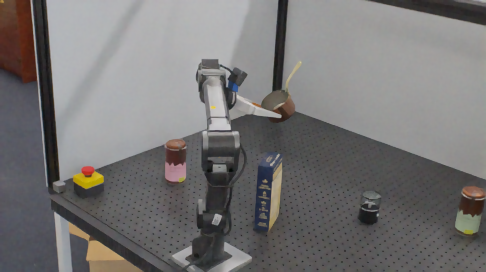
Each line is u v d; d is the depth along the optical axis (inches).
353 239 75.46
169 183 85.55
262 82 109.12
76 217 78.39
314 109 108.00
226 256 69.70
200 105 99.78
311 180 88.26
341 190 86.06
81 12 79.23
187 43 93.75
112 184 84.85
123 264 112.01
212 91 65.02
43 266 122.19
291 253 72.34
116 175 87.14
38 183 150.90
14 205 141.59
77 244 129.20
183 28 92.28
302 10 104.14
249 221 78.05
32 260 123.74
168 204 80.84
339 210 81.32
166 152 84.20
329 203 82.80
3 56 215.11
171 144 83.94
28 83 210.32
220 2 96.06
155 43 89.35
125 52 86.05
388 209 82.07
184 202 81.46
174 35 91.44
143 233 74.70
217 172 59.80
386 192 86.10
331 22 101.00
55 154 81.48
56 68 79.10
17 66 209.80
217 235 67.15
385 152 97.39
